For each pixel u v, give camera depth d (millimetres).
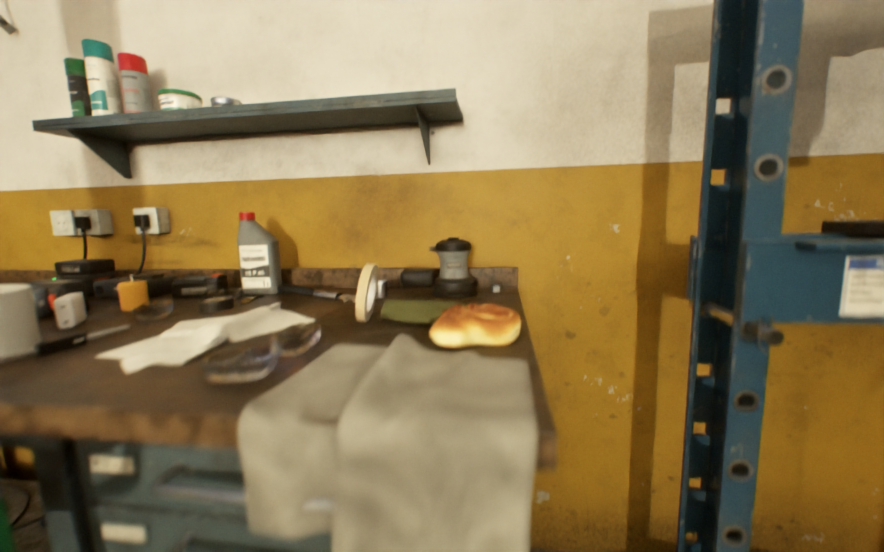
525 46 942
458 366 473
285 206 1095
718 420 646
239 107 895
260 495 374
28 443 480
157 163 1134
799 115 879
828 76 860
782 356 960
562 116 953
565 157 966
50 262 1243
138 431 389
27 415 408
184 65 1077
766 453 1001
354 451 344
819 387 958
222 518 439
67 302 698
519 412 356
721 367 636
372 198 1055
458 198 1020
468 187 1012
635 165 945
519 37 941
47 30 1123
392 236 1062
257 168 1091
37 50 1137
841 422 963
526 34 937
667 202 947
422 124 912
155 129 1001
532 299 1031
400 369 448
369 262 1083
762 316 511
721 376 637
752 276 506
